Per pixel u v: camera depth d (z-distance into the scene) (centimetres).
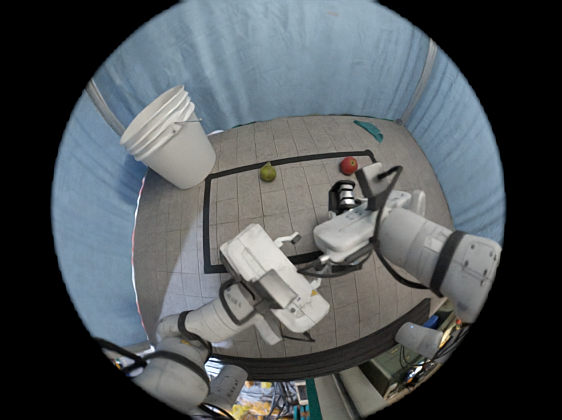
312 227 46.0
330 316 34.8
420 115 45.7
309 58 36.0
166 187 57.7
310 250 43.4
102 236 27.3
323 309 18.1
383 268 38.3
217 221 49.2
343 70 40.3
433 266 6.9
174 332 11.8
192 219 50.2
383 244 14.4
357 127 62.7
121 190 44.3
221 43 24.2
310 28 21.0
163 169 39.0
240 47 28.4
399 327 24.4
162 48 13.6
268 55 34.2
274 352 30.8
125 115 31.3
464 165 23.2
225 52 28.8
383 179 16.3
